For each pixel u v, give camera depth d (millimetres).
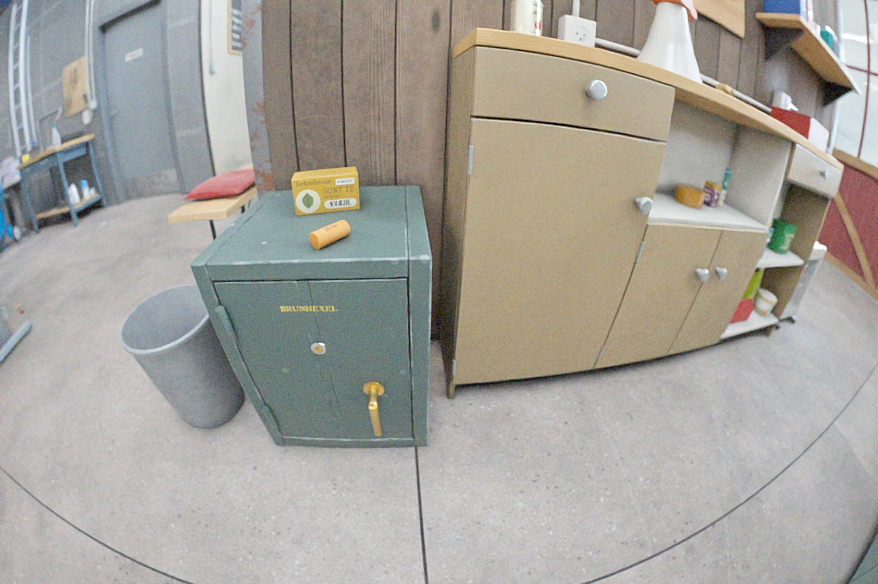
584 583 425
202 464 610
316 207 612
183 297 748
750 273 757
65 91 1725
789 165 578
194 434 680
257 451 680
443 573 470
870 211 1195
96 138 2139
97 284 1241
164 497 497
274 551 468
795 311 1096
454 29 624
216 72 2349
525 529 550
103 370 780
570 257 650
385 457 712
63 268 1357
